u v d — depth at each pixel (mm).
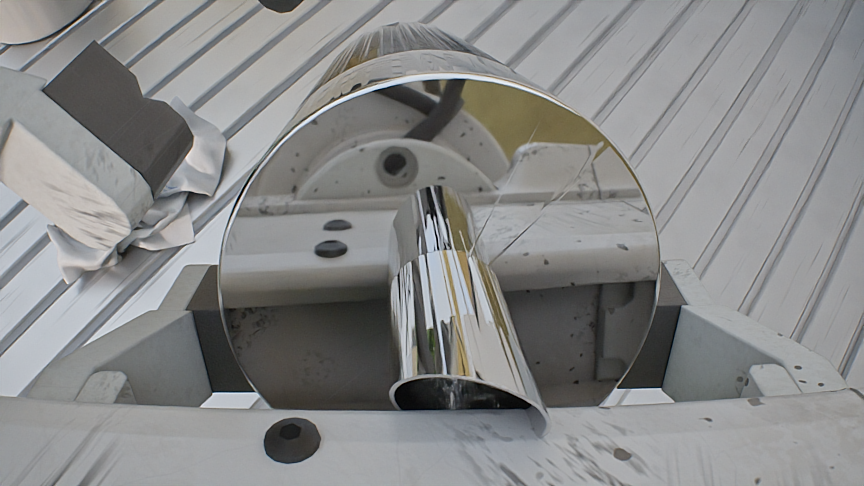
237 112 523
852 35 585
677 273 107
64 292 449
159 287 452
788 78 553
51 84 63
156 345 94
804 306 450
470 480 58
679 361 102
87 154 65
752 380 81
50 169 65
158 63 549
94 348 89
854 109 539
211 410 68
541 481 58
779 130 539
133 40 562
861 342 438
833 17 595
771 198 493
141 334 92
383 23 570
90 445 61
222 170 497
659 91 540
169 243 465
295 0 105
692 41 569
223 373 106
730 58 561
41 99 62
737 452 60
